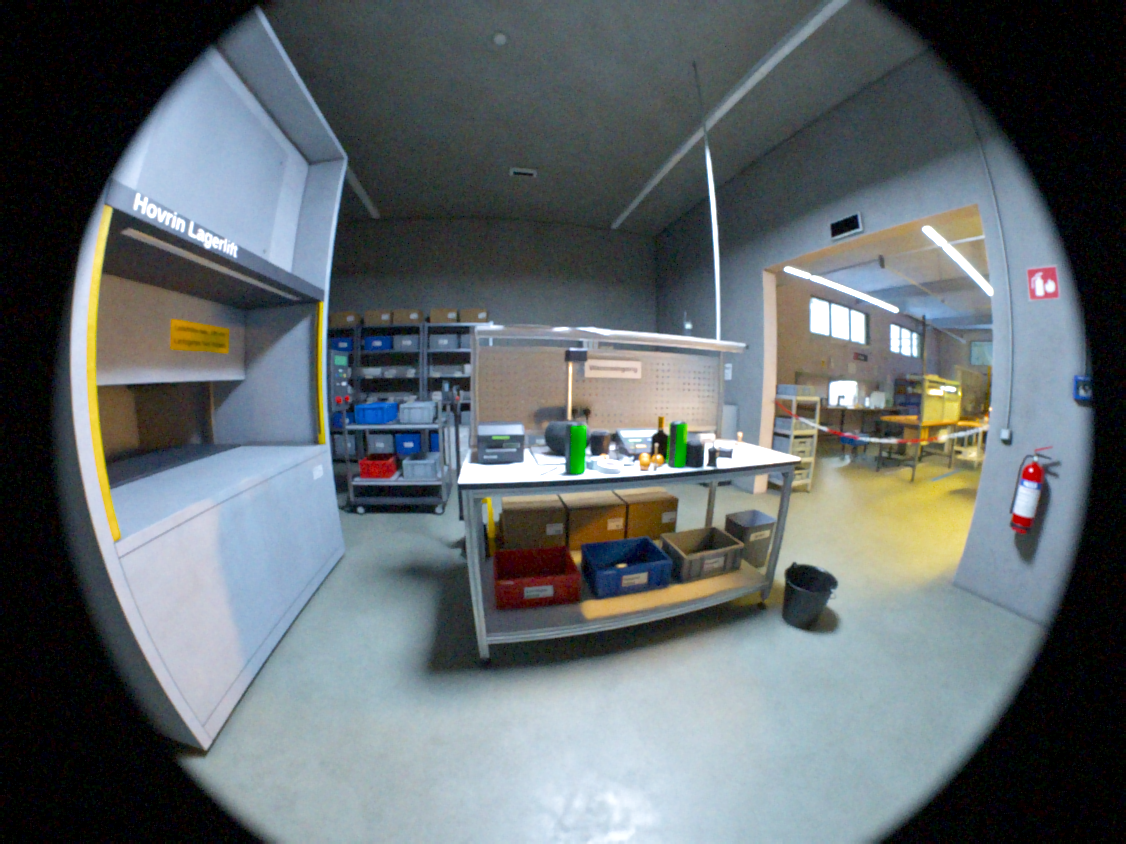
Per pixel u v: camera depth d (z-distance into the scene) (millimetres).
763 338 3402
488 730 940
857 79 1459
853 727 751
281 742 656
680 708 1039
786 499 1541
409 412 2882
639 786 722
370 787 617
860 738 693
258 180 1164
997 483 1155
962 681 704
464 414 4968
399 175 3470
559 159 3446
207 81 563
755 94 2027
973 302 5223
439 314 4687
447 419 3404
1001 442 1144
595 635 1521
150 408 1488
